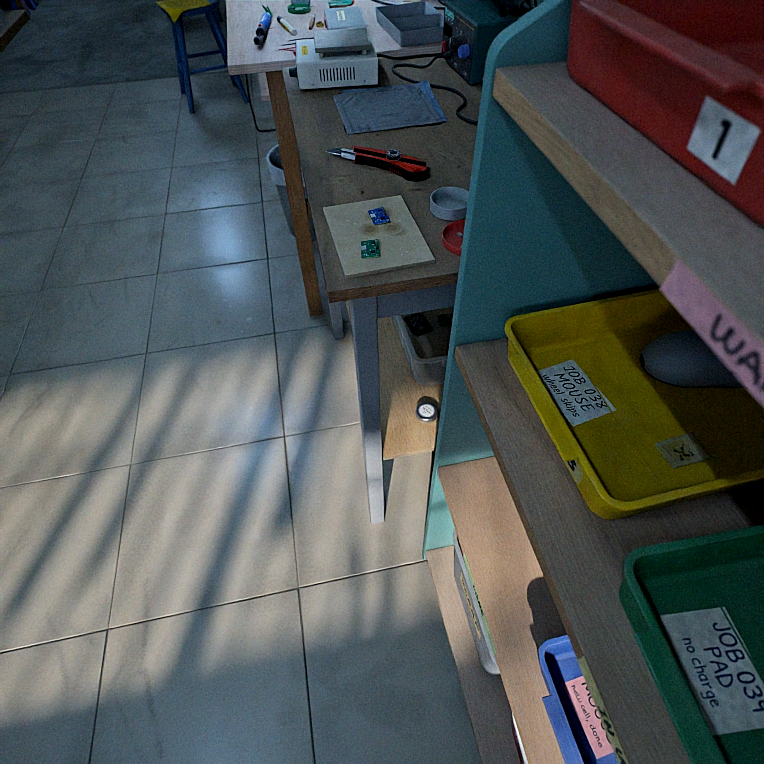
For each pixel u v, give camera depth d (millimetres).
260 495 1212
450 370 587
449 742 892
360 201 663
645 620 325
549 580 396
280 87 1083
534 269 488
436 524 954
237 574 1091
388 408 1003
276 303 1662
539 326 521
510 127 371
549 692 565
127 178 2220
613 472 445
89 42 3445
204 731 910
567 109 290
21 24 3691
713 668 346
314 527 1156
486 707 875
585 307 518
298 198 1291
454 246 602
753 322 175
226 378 1454
